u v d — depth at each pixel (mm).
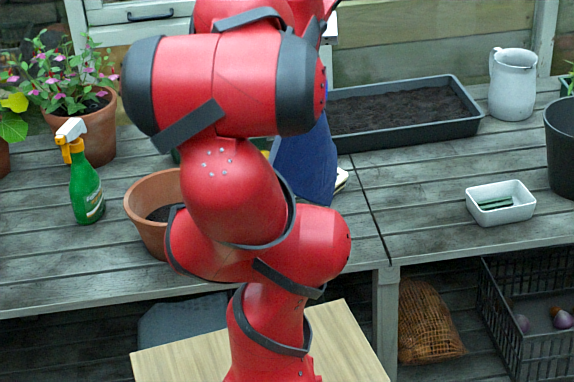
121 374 2110
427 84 2140
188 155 913
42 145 2066
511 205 1749
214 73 859
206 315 2274
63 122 1865
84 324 2269
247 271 1142
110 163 1981
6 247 1730
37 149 2051
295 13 1230
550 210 1742
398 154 1951
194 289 1606
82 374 2117
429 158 1930
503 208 1680
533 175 1852
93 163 1952
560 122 1810
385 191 1829
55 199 1866
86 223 1773
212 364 1456
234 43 874
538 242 1668
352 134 1921
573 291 2265
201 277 1166
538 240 1666
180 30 2041
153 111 883
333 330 1510
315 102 875
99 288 1608
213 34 895
